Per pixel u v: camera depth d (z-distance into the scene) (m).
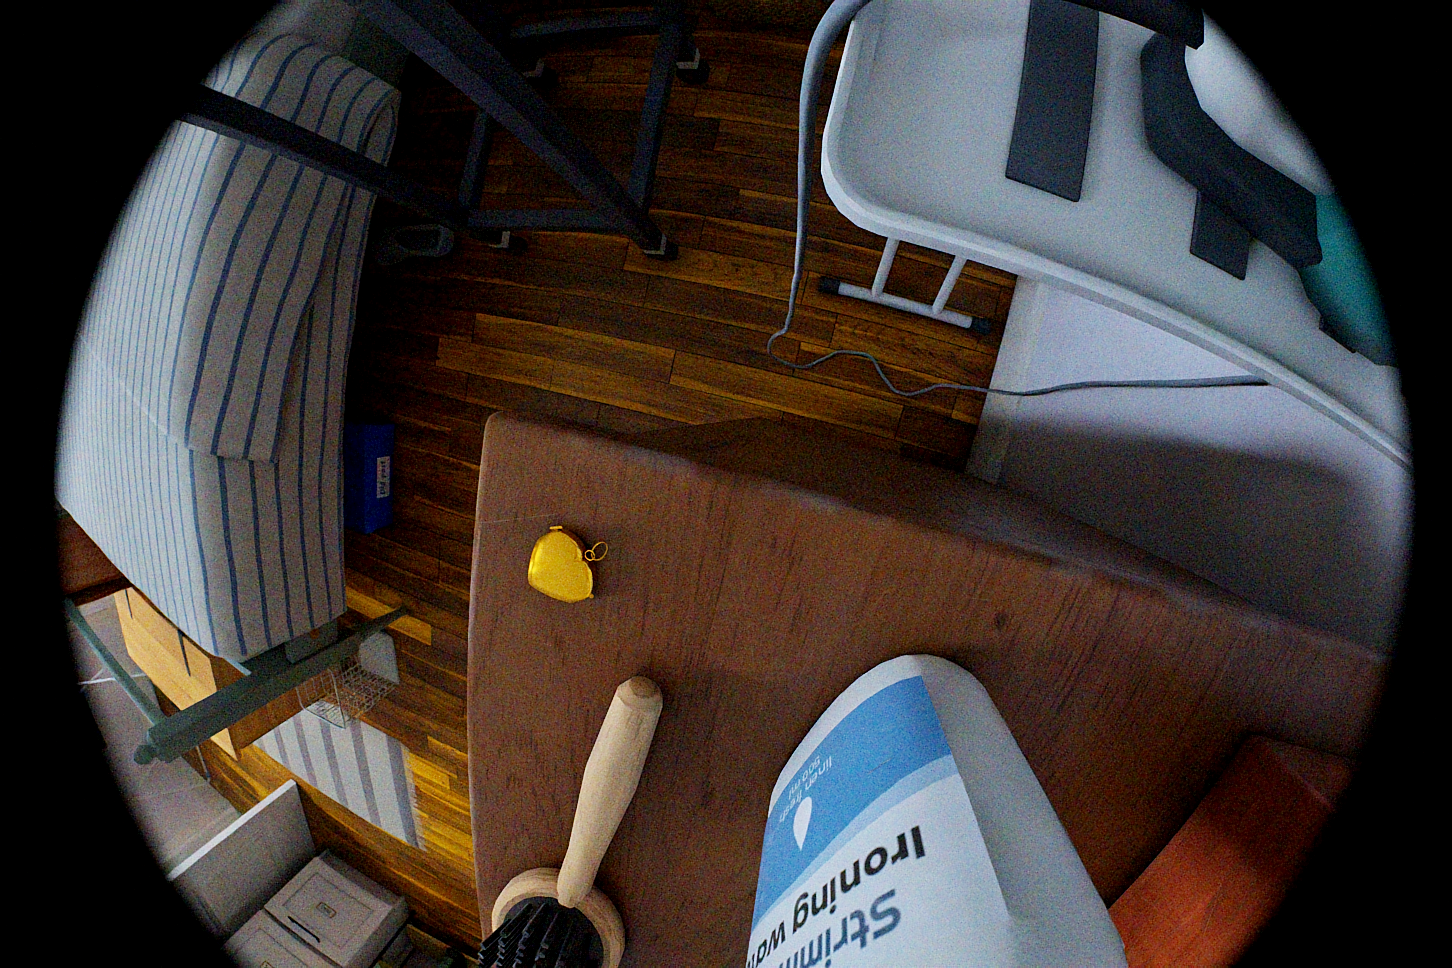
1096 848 0.138
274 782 1.656
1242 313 0.100
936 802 0.076
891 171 0.110
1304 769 0.094
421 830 1.469
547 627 0.150
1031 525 0.308
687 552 0.137
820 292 0.915
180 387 0.535
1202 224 0.095
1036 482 0.658
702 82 0.844
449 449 1.112
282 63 0.447
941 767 0.084
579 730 0.157
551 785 0.166
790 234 0.900
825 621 0.135
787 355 0.951
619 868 0.171
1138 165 0.097
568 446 0.137
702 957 0.178
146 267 0.505
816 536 0.131
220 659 0.897
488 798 0.174
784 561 0.133
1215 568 0.303
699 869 0.164
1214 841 0.109
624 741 0.135
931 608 0.130
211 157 0.447
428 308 1.047
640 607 0.143
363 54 0.587
